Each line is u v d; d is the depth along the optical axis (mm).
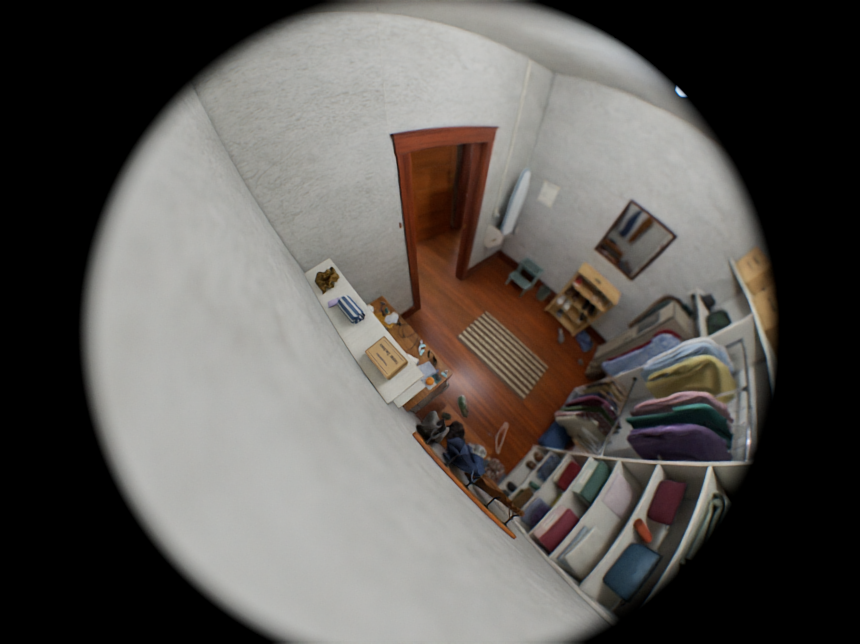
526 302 2913
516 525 1012
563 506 887
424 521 196
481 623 63
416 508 215
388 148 909
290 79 332
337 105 549
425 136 949
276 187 692
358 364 867
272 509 62
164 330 58
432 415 1079
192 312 88
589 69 453
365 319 961
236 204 318
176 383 54
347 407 315
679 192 732
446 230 3610
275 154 566
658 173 798
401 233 1569
